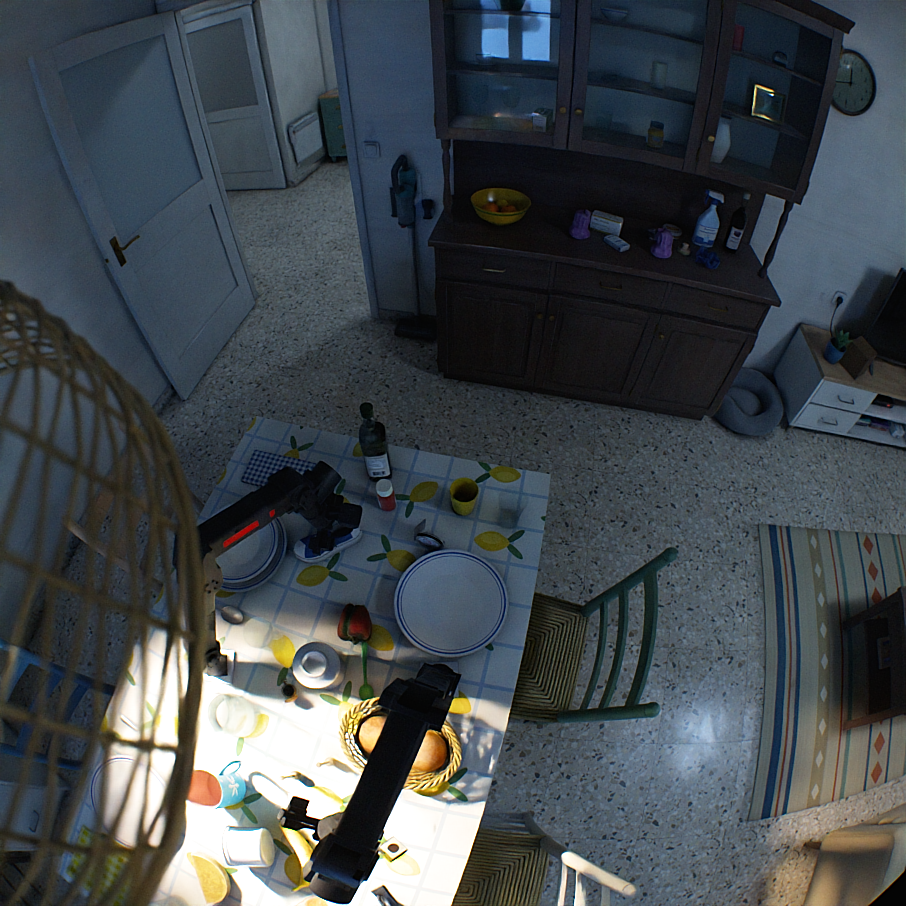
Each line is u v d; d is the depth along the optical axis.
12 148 1.178
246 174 4.464
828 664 1.155
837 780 0.761
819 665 1.169
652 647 0.741
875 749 0.762
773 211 1.589
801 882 0.469
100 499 1.066
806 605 1.375
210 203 2.377
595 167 1.769
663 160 1.361
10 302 0.163
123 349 2.097
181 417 2.410
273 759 0.730
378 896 0.490
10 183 1.228
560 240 1.753
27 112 1.180
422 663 0.873
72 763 0.794
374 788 0.393
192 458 2.213
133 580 0.142
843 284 1.647
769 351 2.131
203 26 3.202
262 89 3.669
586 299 1.812
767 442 1.998
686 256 1.662
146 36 1.506
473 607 0.948
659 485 1.924
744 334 1.637
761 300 1.477
